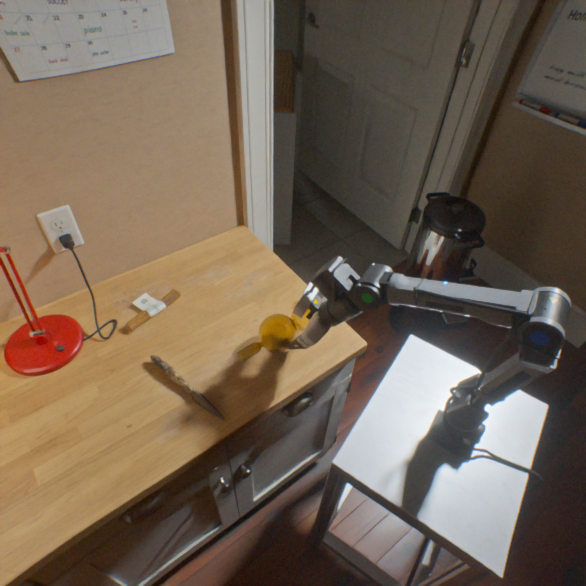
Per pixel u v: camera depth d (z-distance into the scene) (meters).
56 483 0.780
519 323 0.597
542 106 1.658
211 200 1.193
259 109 1.086
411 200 2.189
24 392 0.901
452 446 0.906
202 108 1.005
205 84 0.972
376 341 1.989
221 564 1.352
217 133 1.072
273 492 1.412
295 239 2.468
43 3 0.722
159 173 1.041
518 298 0.629
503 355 1.969
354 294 0.756
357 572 1.355
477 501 0.835
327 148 2.601
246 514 1.457
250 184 1.222
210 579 1.324
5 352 0.947
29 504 0.755
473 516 0.816
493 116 1.883
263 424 0.993
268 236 1.418
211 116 1.032
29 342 0.962
